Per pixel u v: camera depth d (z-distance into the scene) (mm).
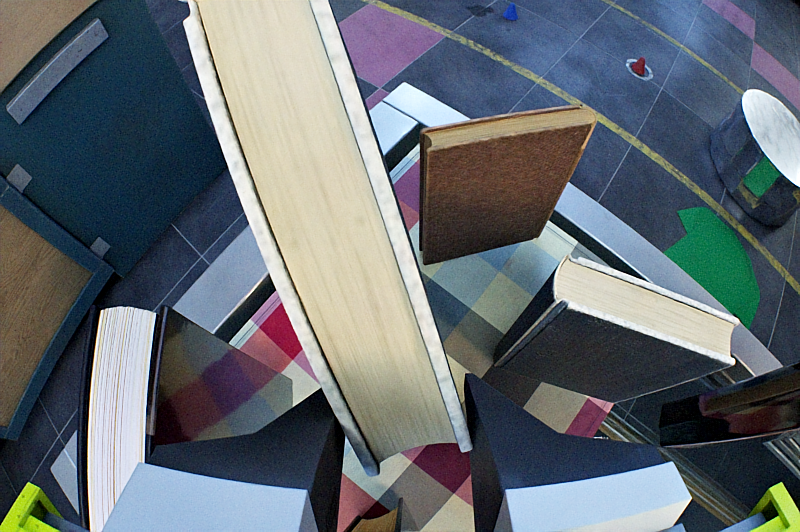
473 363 404
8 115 734
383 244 94
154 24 983
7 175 826
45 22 665
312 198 90
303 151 87
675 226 1487
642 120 1697
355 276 96
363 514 352
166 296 1468
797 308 1307
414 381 105
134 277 1502
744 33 2078
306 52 81
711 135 1650
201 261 1514
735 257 1417
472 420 114
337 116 85
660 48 1916
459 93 1764
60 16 691
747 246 1437
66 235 1101
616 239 447
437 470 367
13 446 1214
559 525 61
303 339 97
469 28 1945
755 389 226
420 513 351
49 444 1233
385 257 95
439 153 276
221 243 1538
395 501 357
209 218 1582
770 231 1458
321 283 96
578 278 227
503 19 1977
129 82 1044
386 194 88
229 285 445
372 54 1884
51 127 889
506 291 429
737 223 1480
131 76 1037
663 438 352
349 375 104
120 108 1074
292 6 77
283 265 93
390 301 98
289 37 79
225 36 78
